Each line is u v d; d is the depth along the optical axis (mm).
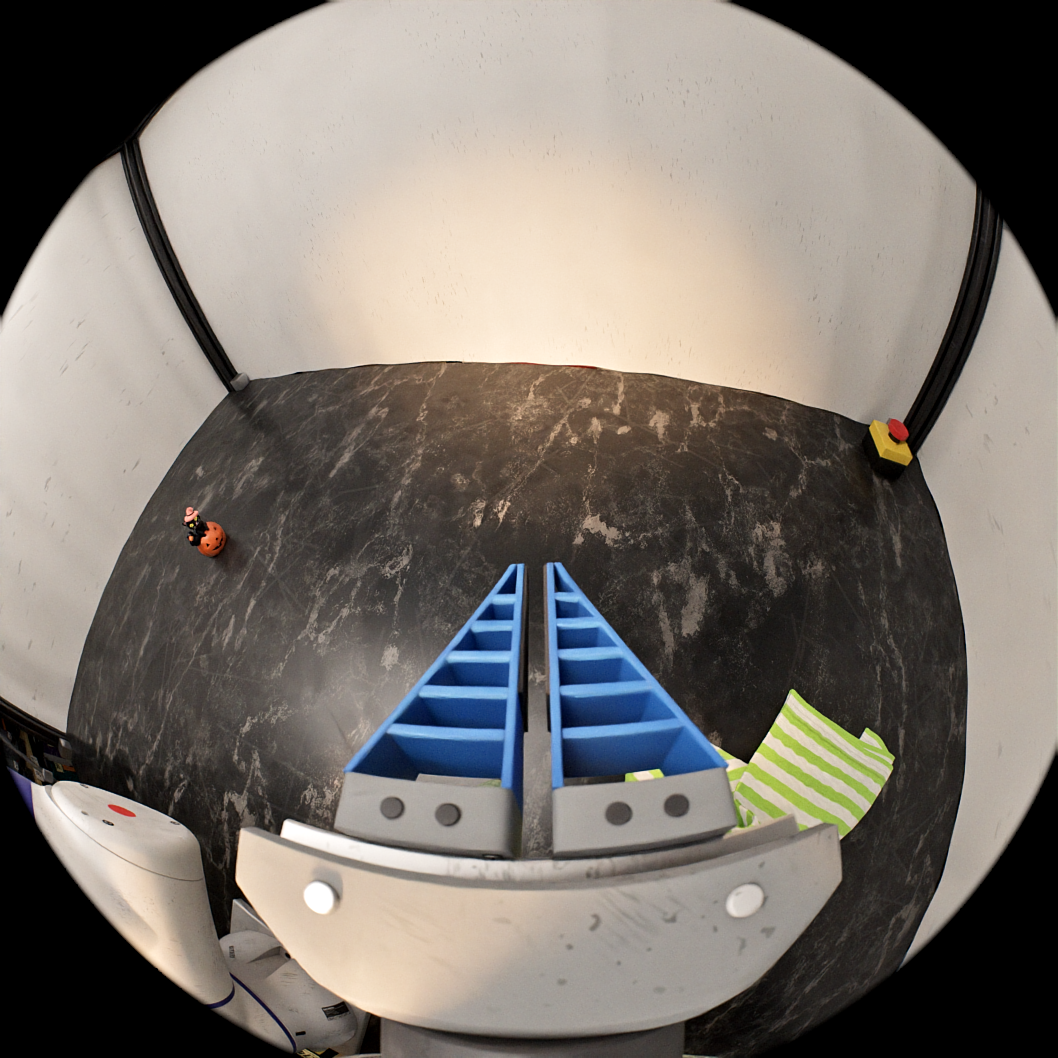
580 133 303
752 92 164
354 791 57
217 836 275
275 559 498
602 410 575
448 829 52
